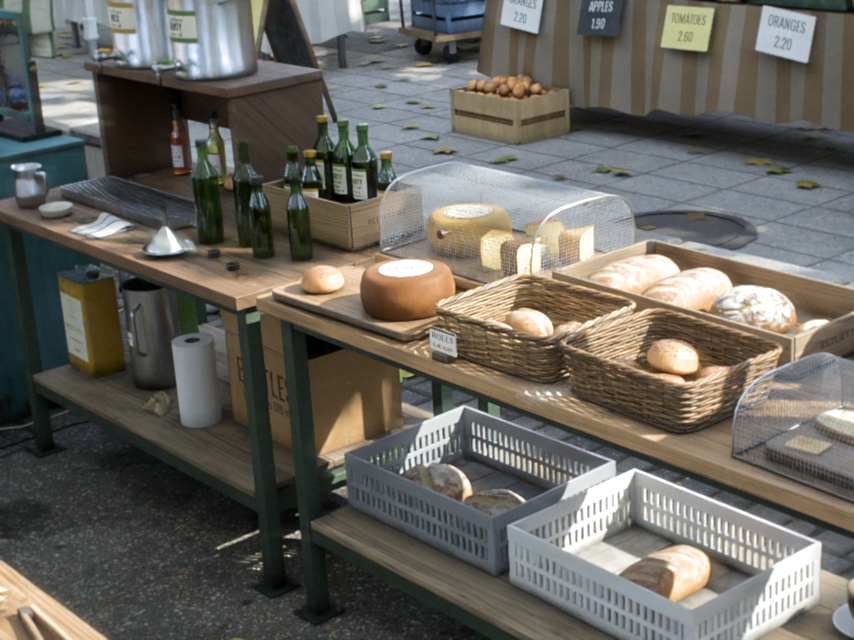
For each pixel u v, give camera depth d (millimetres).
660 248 3327
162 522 4170
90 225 4106
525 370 2828
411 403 4875
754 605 2922
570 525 3288
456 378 2914
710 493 4157
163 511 4234
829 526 2361
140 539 4082
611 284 3132
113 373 4522
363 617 3630
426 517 3379
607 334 2806
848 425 2465
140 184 4416
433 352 2957
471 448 3802
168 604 3743
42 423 4637
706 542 3340
